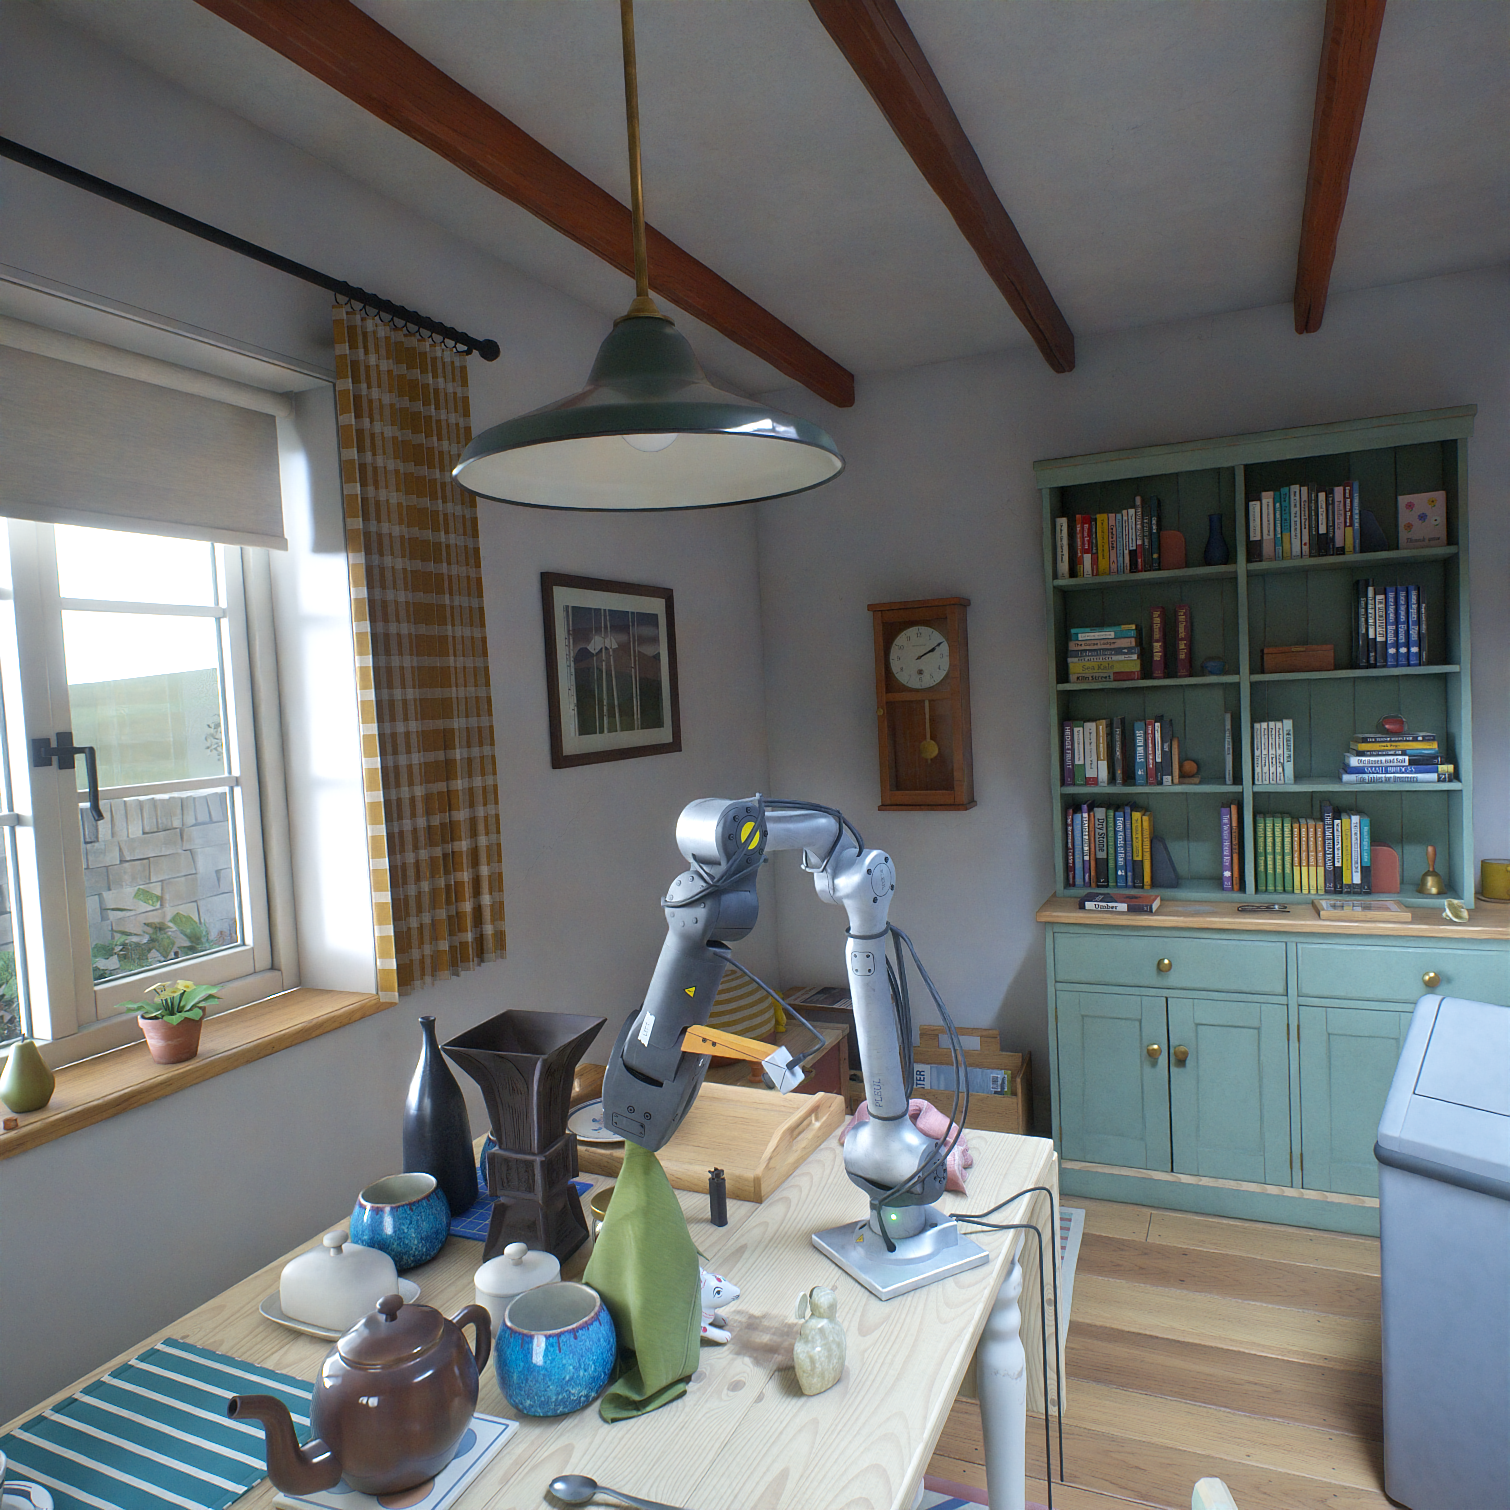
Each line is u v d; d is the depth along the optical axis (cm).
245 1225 182.1
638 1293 106.6
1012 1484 161.4
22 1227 149.4
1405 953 268.5
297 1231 191.8
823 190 224.3
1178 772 313.1
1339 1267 263.0
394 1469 91.6
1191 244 262.1
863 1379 107.9
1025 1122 331.3
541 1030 139.0
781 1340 115.1
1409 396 297.7
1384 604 286.4
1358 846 292.9
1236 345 313.9
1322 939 275.7
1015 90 190.3
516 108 187.8
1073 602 336.0
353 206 209.6
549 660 262.3
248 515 200.8
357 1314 119.9
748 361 336.8
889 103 173.3
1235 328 313.7
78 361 170.1
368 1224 131.7
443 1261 135.1
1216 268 278.6
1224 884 307.1
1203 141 211.9
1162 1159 295.2
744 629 367.2
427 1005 223.2
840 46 158.2
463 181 212.8
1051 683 318.3
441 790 211.6
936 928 362.1
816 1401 104.9
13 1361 147.9
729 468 113.0
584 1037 136.5
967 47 176.8
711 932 104.2
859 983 125.2
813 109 193.1
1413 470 297.6
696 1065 106.4
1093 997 299.6
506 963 246.9
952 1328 115.7
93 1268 158.3
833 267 265.4
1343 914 274.4
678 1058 105.0
